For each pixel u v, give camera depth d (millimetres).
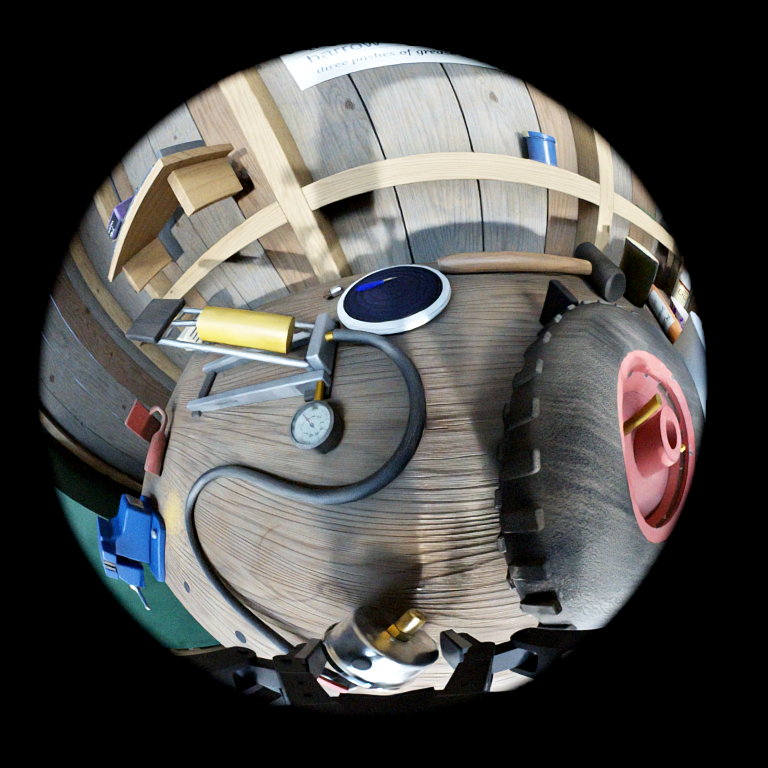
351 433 178
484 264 228
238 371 289
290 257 385
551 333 96
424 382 185
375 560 114
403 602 89
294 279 435
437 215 288
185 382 358
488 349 183
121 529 87
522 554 55
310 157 203
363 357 223
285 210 243
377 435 171
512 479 79
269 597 103
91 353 299
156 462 219
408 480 143
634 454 50
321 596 102
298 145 178
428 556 107
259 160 157
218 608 88
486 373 171
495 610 64
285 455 184
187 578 110
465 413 158
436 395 175
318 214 270
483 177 168
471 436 146
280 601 100
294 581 112
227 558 130
